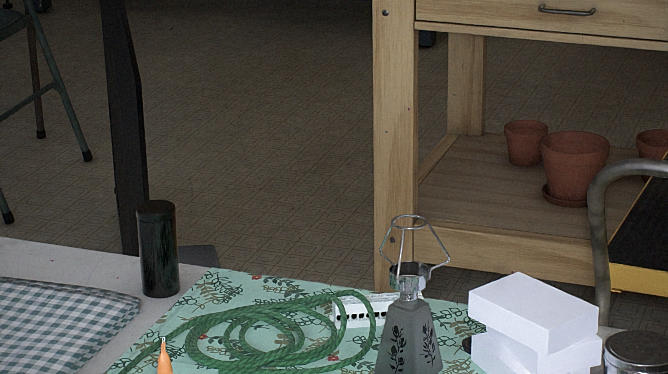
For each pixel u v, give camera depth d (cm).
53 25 548.9
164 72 493.8
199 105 462.0
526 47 513.2
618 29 281.7
